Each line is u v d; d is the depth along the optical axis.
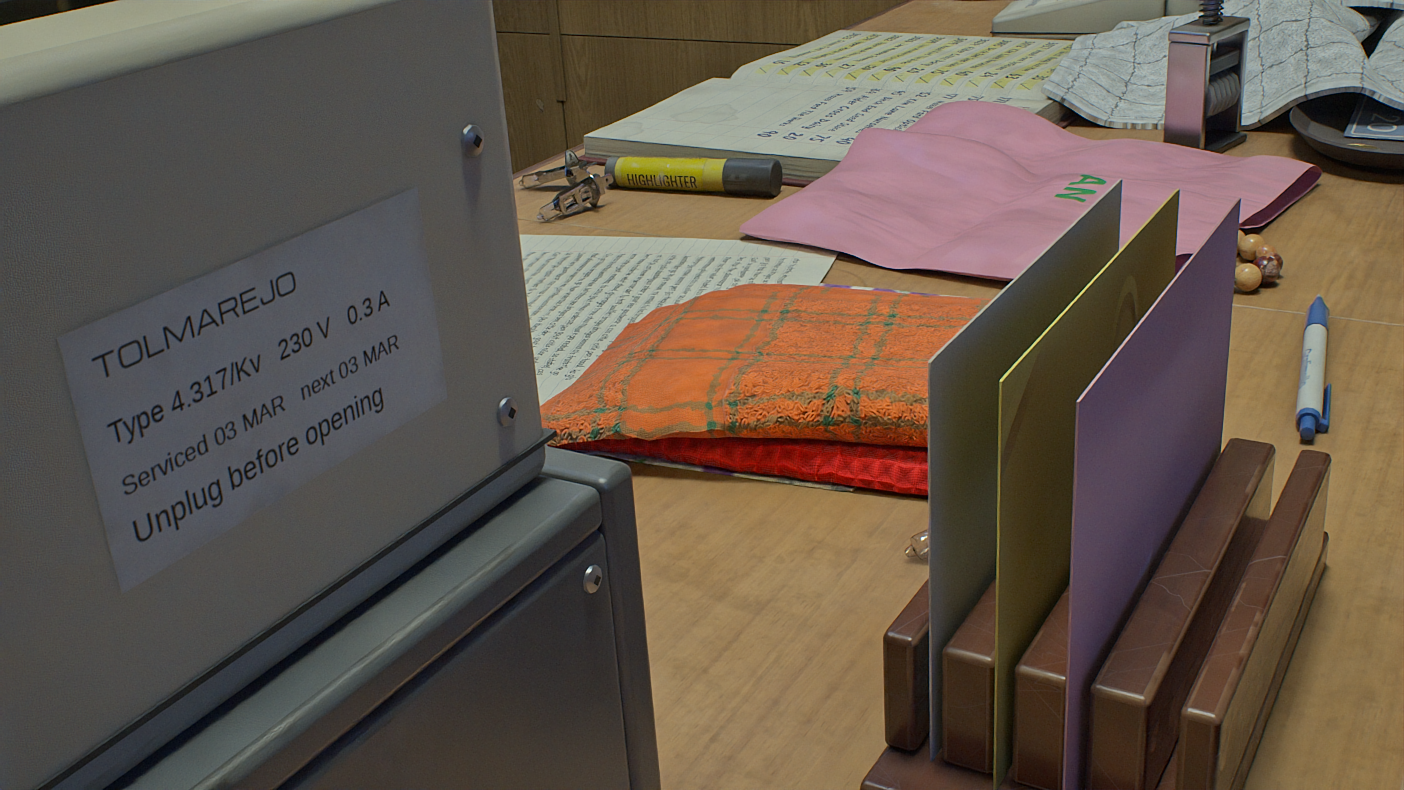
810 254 0.754
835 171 0.831
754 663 0.428
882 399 0.510
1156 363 0.353
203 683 0.234
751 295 0.622
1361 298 0.652
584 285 0.731
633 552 0.320
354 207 0.248
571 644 0.304
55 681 0.210
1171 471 0.386
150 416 0.217
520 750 0.293
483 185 0.276
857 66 1.072
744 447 0.531
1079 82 0.967
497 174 0.280
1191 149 0.828
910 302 0.603
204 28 0.217
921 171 0.819
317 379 0.246
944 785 0.355
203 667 0.234
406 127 0.256
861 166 0.829
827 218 0.760
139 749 0.225
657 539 0.498
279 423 0.240
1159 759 0.345
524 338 0.294
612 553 0.314
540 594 0.291
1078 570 0.318
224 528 0.233
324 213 0.242
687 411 0.531
